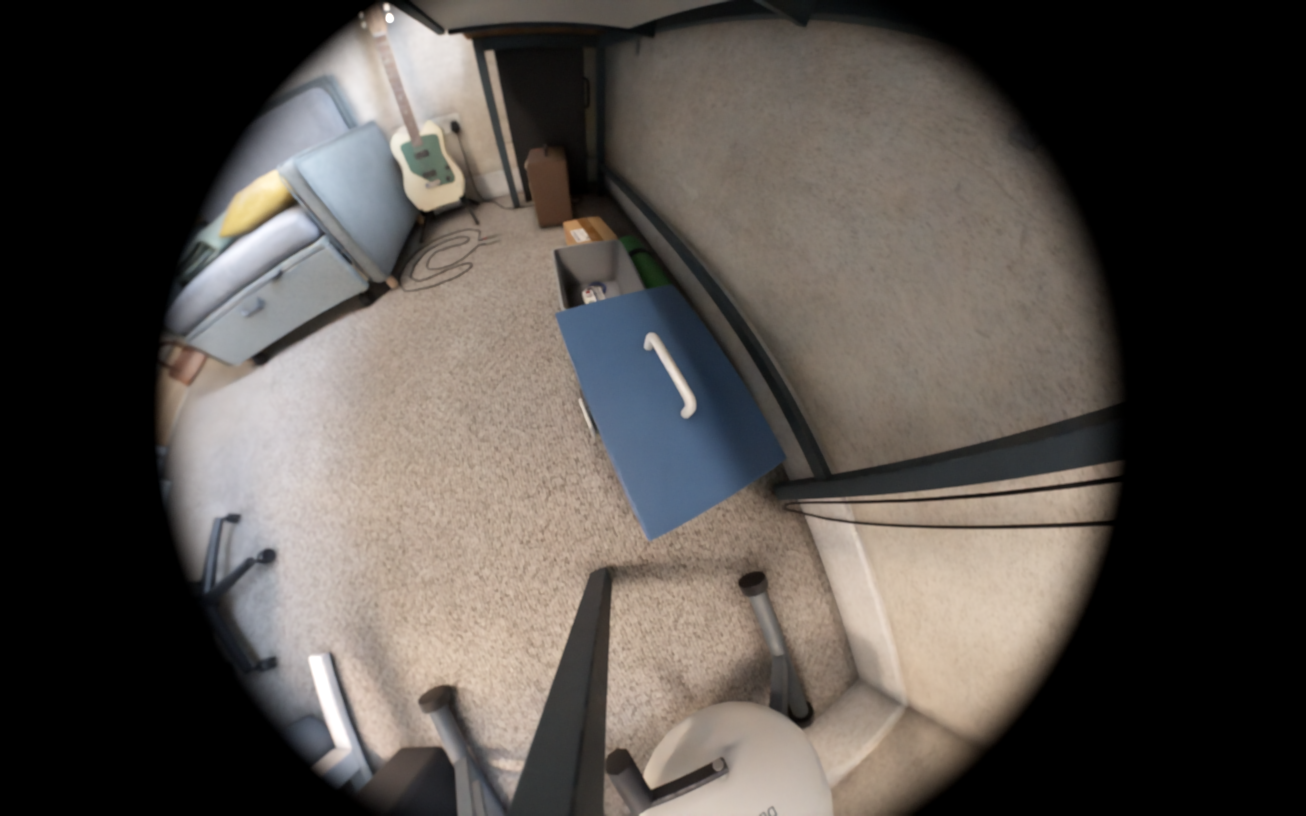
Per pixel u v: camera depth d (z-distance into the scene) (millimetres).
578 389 601
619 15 150
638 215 883
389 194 573
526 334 650
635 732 299
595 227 754
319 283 433
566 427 559
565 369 619
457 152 719
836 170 222
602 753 78
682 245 607
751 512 528
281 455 378
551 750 67
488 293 703
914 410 251
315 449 418
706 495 268
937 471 183
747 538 502
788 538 509
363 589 325
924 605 233
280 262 308
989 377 144
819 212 283
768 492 551
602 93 596
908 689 223
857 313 300
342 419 470
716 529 505
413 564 381
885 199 186
